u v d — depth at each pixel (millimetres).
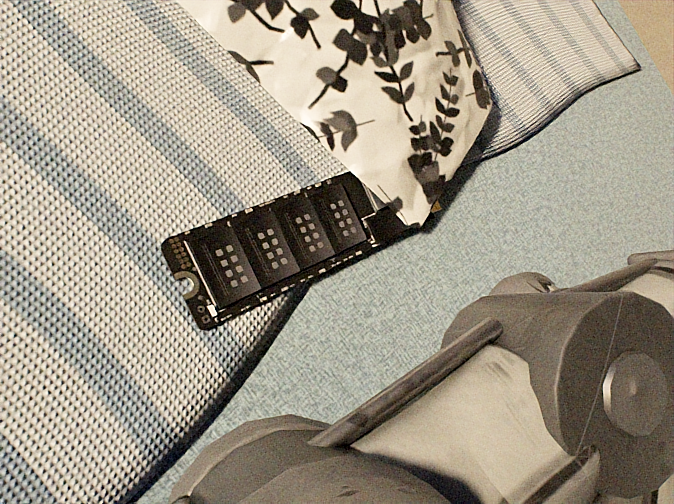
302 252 141
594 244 212
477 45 202
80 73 125
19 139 115
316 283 145
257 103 147
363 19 153
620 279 58
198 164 134
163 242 124
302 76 149
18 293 108
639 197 237
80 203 118
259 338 131
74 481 105
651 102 263
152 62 135
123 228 121
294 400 134
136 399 114
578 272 203
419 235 167
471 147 187
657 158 253
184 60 139
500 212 189
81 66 125
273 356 134
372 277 154
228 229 132
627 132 245
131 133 128
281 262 137
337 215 149
